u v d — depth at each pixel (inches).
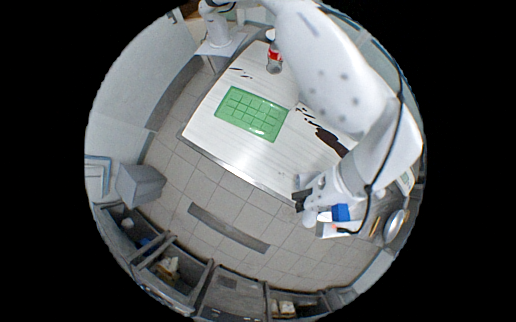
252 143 15.67
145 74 27.36
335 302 28.34
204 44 21.17
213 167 50.22
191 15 54.60
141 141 44.46
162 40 22.76
